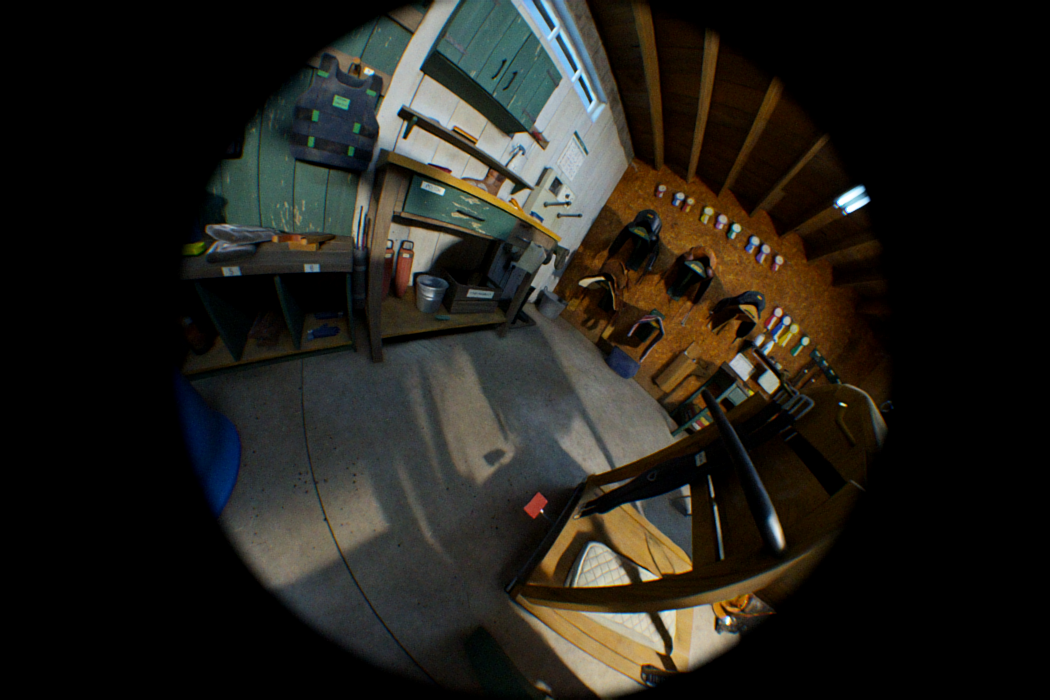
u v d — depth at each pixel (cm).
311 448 30.6
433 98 36.2
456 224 55.7
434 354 94.2
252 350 27.0
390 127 36.6
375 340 62.6
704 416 134.8
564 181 114.1
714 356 144.8
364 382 59.3
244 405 20.2
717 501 16.2
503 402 93.0
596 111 81.8
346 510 26.0
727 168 77.4
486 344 125.1
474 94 38.3
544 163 100.6
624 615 17.0
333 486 28.2
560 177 108.9
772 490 9.5
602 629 15.2
